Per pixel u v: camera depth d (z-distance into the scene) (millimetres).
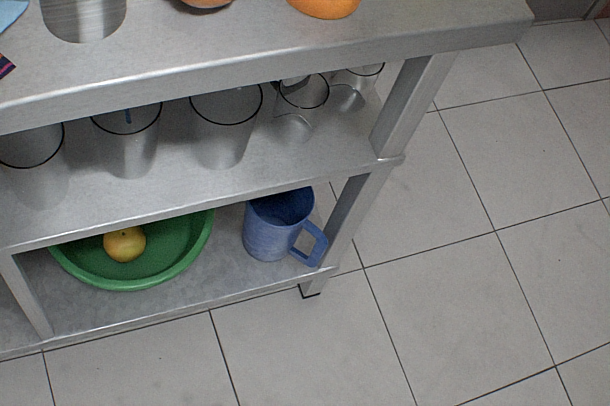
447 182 1546
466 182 1555
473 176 1566
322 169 859
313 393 1275
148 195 800
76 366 1214
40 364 1202
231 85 560
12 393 1167
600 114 1738
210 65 527
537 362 1385
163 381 1234
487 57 1747
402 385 1313
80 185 789
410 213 1491
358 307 1371
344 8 562
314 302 1359
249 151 852
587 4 1831
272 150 858
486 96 1684
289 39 550
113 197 791
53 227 760
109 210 782
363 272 1408
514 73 1740
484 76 1714
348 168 867
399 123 808
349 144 883
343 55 576
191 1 519
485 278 1453
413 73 741
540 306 1446
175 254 1178
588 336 1434
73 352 1225
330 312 1356
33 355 1207
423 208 1503
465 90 1680
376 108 918
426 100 778
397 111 798
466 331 1389
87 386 1202
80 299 1113
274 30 552
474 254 1474
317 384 1285
